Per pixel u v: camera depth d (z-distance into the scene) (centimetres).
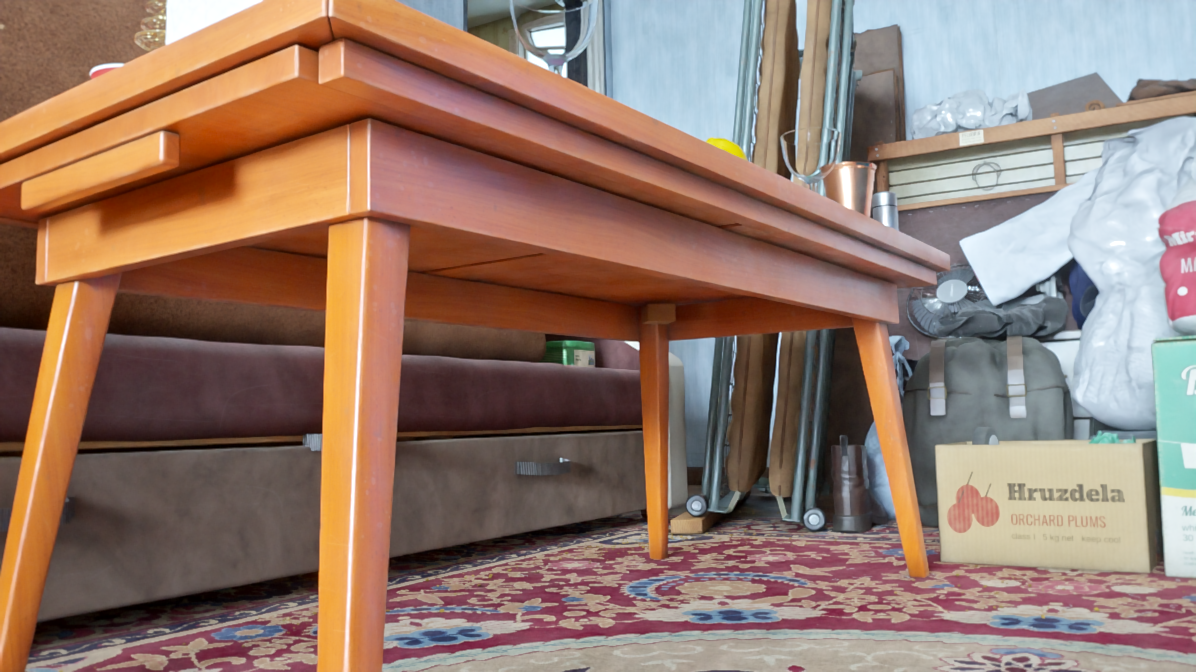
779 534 205.4
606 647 106.9
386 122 64.2
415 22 57.5
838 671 94.0
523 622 121.4
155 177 76.2
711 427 217.5
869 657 99.0
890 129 327.8
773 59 220.0
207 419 125.4
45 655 106.6
